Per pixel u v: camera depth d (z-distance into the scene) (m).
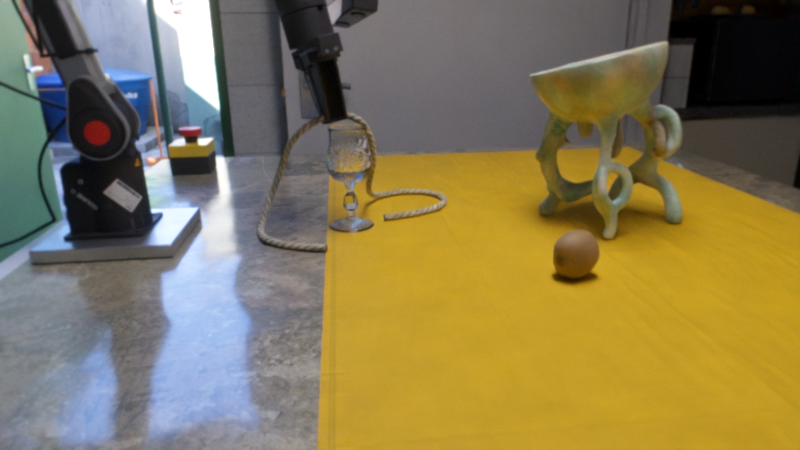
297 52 0.752
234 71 1.773
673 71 1.941
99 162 0.687
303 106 1.670
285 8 0.689
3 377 0.451
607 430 0.379
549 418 0.392
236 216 0.838
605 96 0.668
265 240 0.724
